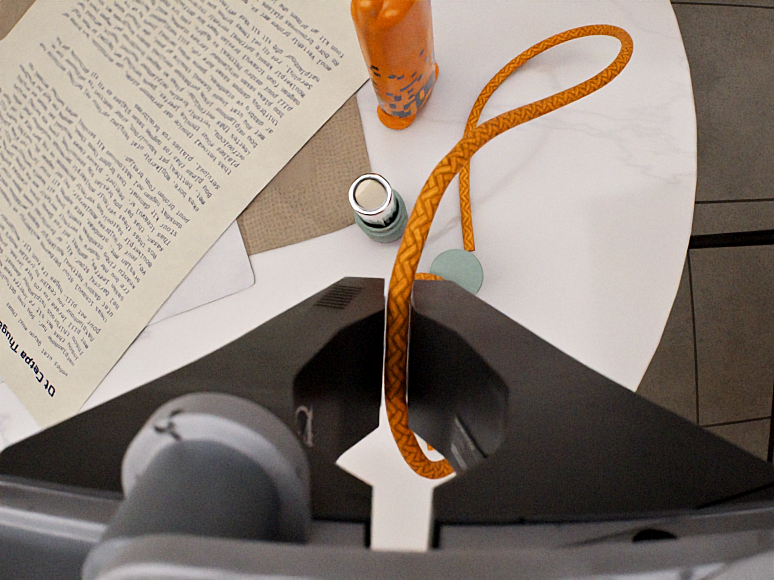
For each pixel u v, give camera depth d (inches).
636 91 10.54
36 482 2.00
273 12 11.24
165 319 11.22
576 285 10.47
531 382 3.10
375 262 10.86
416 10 7.35
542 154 10.66
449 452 4.02
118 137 11.36
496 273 10.63
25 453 2.16
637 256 10.38
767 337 36.51
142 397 2.73
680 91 10.45
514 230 10.64
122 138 11.35
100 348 11.27
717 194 37.42
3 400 11.55
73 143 11.47
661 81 10.50
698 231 37.44
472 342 3.63
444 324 3.92
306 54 11.15
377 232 9.46
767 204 36.98
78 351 11.32
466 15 10.95
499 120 5.83
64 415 11.34
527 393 2.98
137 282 11.18
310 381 3.34
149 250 11.15
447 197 10.79
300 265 11.00
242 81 11.23
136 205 11.22
